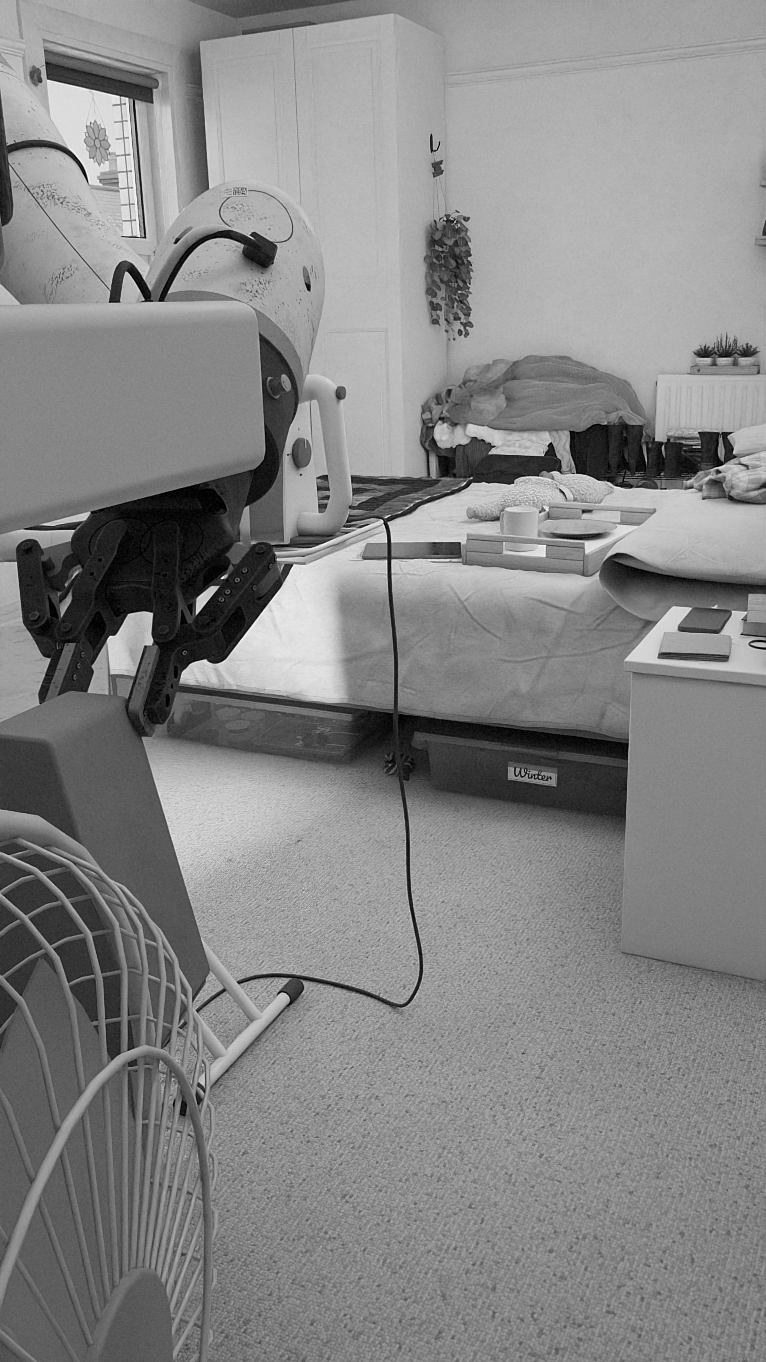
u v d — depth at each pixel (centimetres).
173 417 15.0
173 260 59.9
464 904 236.5
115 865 46.5
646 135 531.3
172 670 53.1
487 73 550.4
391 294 542.1
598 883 243.3
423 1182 162.0
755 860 200.9
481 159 565.7
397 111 518.8
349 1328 139.2
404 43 517.6
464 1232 153.1
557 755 270.8
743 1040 190.6
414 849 261.1
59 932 44.8
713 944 208.8
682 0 509.7
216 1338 138.4
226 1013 202.4
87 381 13.4
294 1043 193.5
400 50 514.8
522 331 581.2
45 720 46.4
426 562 281.6
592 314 564.3
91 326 13.4
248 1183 162.8
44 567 57.5
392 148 522.3
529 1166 164.4
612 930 225.1
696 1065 184.8
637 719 202.7
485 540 274.3
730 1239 150.6
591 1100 177.5
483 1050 190.2
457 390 566.3
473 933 225.6
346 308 553.6
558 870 249.4
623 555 247.0
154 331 14.5
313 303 67.5
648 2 515.5
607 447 540.2
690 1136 169.2
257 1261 149.4
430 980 210.3
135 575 55.9
